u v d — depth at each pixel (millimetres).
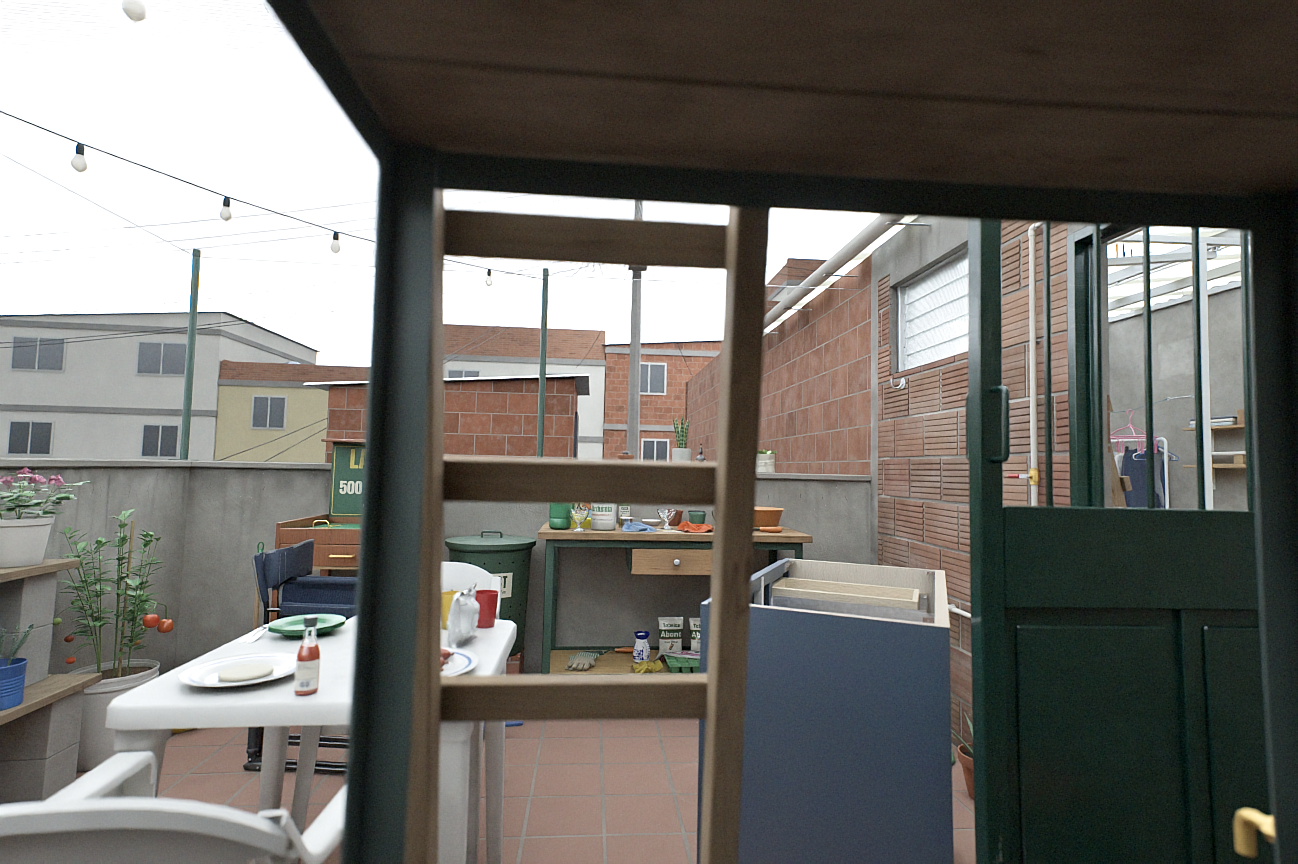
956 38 503
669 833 2230
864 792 1466
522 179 691
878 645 1473
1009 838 1296
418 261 681
